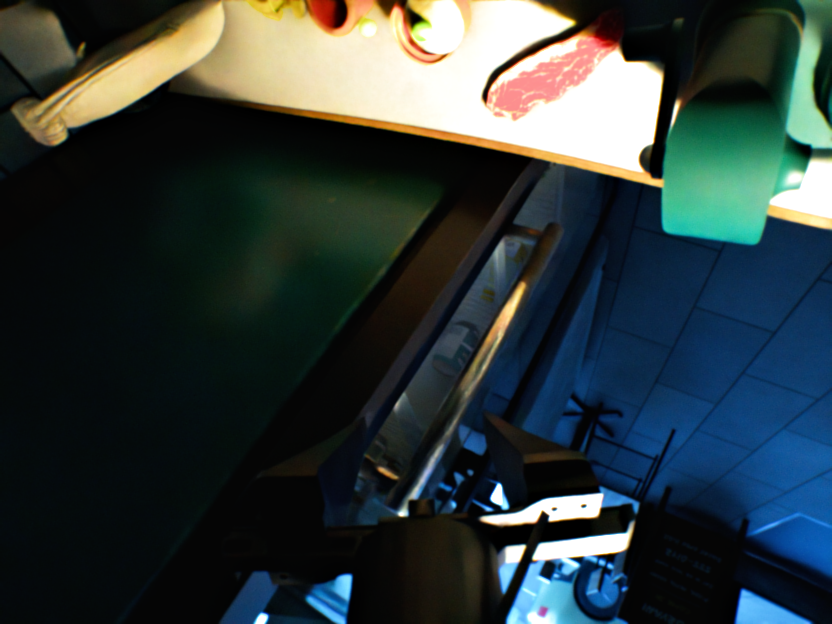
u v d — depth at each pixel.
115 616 0.289
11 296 0.515
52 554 0.321
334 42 0.441
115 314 0.467
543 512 0.176
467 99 0.421
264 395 0.381
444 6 0.305
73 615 0.293
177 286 0.477
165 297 0.470
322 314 0.424
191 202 0.569
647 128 0.354
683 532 2.815
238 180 0.581
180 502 0.333
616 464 3.080
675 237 1.483
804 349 1.533
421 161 0.543
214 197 0.567
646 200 1.434
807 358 1.555
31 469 0.367
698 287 1.587
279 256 0.480
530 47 0.351
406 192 0.512
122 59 0.398
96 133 0.663
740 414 1.995
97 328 0.459
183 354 0.420
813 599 2.908
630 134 0.366
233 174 0.592
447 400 0.395
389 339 0.397
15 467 0.371
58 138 0.403
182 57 0.461
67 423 0.391
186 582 0.297
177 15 0.440
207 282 0.473
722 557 2.699
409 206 0.496
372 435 0.392
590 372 2.373
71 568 0.312
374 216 0.495
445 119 0.453
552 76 0.351
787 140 0.189
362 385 0.373
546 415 1.635
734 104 0.180
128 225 0.563
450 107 0.438
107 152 0.686
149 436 0.371
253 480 0.337
